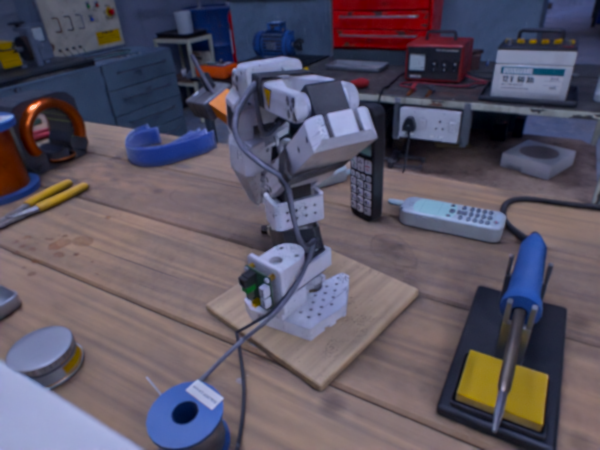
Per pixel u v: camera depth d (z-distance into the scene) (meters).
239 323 0.440
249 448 0.336
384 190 0.694
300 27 2.623
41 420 0.071
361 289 0.474
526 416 0.318
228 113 0.453
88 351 0.434
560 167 1.834
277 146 0.489
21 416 0.072
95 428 0.069
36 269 0.562
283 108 0.328
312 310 0.432
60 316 0.481
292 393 0.377
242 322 0.441
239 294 0.479
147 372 0.406
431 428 0.347
